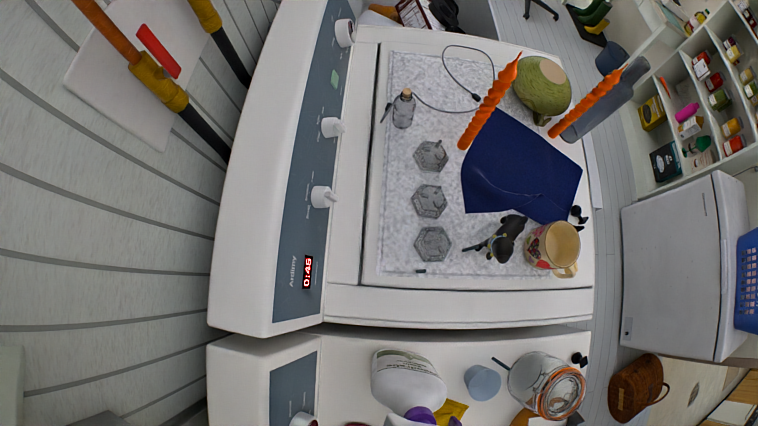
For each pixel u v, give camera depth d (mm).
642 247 1158
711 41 612
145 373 260
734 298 463
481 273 471
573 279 466
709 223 667
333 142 499
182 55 305
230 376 293
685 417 935
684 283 790
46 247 140
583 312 462
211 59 390
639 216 1207
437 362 453
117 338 224
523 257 476
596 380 1182
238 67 426
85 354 168
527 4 1737
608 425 1080
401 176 514
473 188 501
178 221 364
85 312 182
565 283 465
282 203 353
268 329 315
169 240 342
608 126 1574
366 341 467
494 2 1848
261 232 335
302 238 399
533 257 441
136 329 260
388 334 521
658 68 1090
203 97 391
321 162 455
